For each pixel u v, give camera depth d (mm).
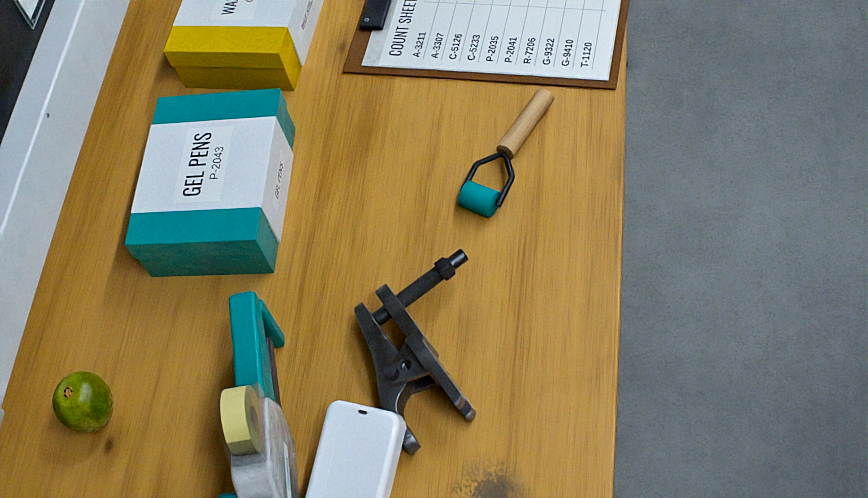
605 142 1273
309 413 1165
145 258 1258
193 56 1377
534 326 1169
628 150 2340
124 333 1261
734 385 2024
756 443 1958
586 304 1171
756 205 2213
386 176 1306
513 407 1126
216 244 1216
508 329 1173
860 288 2073
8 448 1209
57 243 1348
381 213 1281
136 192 1268
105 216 1355
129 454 1179
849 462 1903
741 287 2125
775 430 1963
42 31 1301
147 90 1452
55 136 1280
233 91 1422
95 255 1327
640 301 2152
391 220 1273
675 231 2218
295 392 1181
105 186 1380
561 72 1331
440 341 1181
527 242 1224
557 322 1166
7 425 1225
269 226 1255
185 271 1276
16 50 1248
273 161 1272
